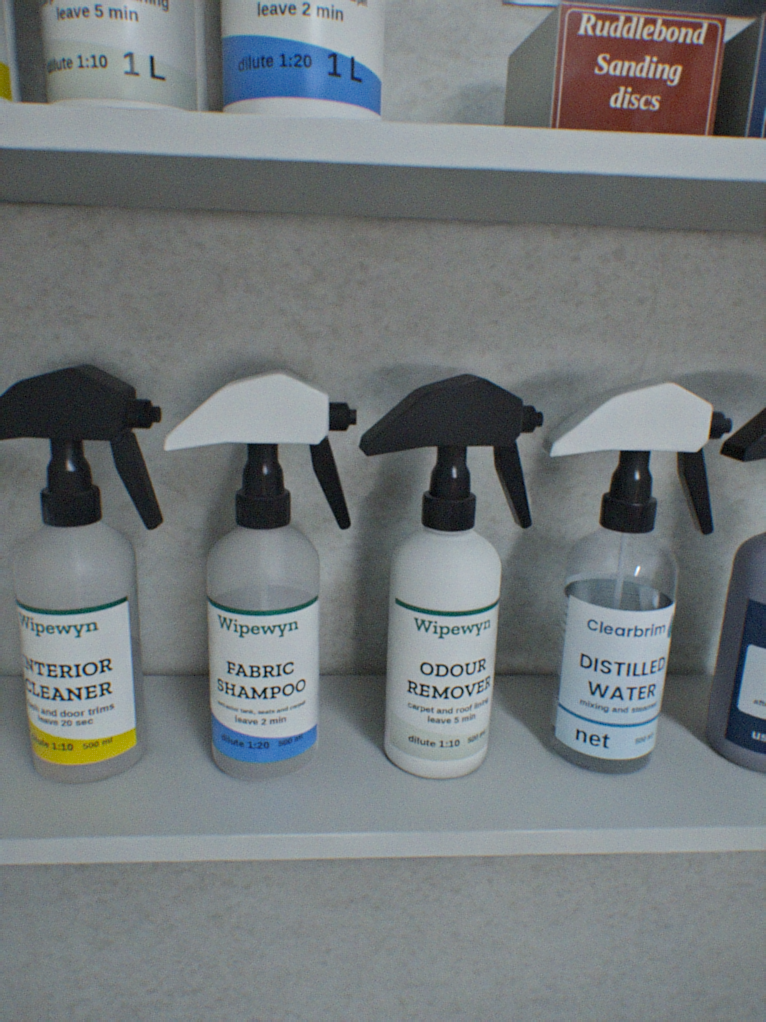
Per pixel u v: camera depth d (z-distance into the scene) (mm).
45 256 542
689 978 758
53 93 410
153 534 602
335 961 725
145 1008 726
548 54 396
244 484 471
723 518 629
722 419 477
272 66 384
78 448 462
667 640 499
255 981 725
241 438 457
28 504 589
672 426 471
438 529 479
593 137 340
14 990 711
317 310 564
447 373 583
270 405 453
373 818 467
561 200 433
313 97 388
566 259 566
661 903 731
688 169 346
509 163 340
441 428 462
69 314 554
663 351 589
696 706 611
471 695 492
